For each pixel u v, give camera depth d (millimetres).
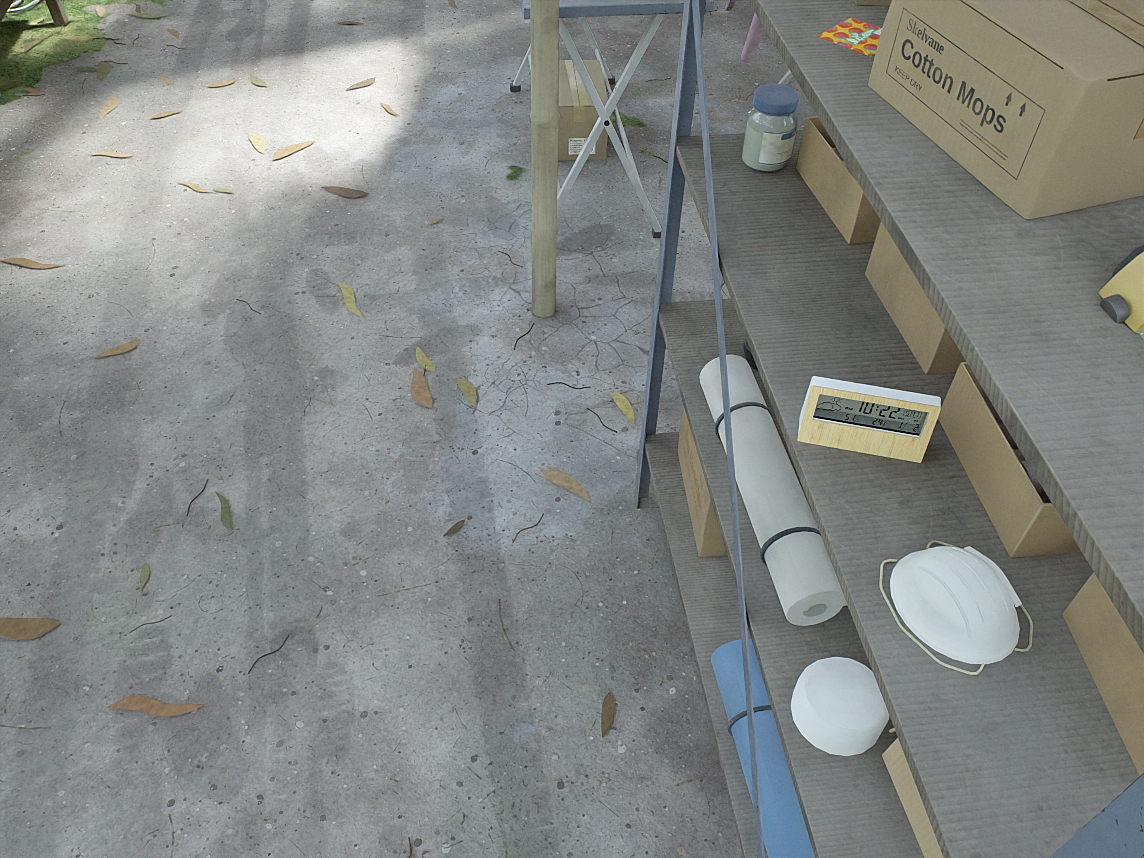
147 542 2062
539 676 1856
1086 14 735
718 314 1277
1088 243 730
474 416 2341
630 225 2914
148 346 2497
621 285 2710
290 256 2777
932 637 868
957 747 803
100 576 2000
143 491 2160
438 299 2652
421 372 2447
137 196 2978
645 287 2706
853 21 997
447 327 2571
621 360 2491
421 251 2805
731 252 1283
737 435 1413
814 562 1242
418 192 3020
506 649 1896
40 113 3322
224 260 2759
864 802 1111
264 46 3706
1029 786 781
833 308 1205
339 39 3759
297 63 3613
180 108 3362
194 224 2879
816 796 1115
